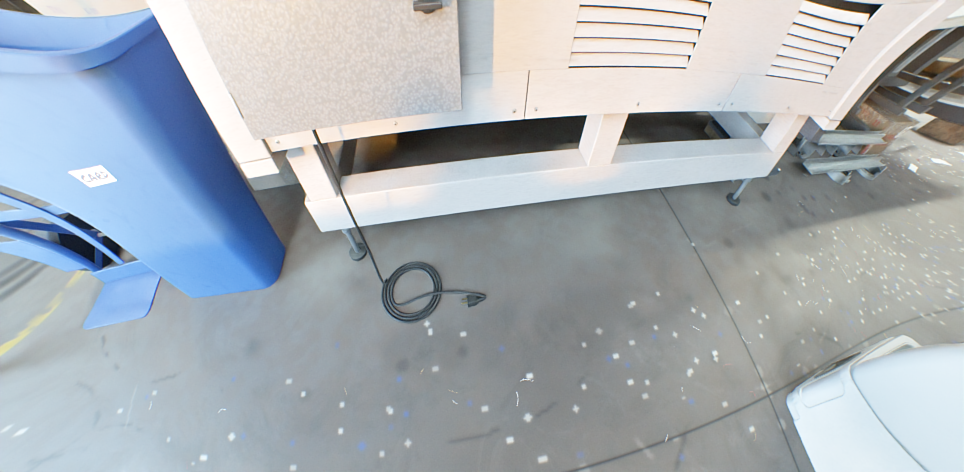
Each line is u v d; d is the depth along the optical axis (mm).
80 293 892
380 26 365
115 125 425
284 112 418
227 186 730
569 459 714
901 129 1414
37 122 390
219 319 884
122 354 779
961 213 1259
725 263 1044
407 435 739
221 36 319
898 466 482
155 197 574
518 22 493
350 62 390
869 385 493
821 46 583
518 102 608
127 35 389
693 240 1101
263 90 387
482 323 913
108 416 673
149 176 529
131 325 839
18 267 953
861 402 535
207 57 408
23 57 322
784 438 704
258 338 859
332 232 1092
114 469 605
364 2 340
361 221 877
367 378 814
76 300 875
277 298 937
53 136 409
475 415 771
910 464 469
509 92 589
